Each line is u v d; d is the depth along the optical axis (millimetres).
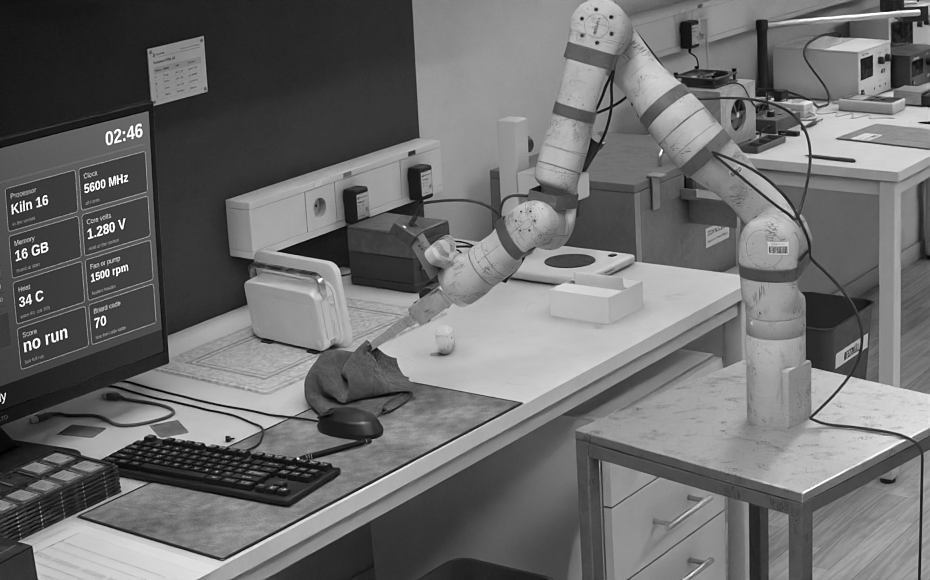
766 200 2903
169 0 3318
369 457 2787
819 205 5778
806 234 2865
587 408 3389
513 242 2887
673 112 2867
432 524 3591
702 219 4180
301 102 3669
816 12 5614
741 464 2772
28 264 2727
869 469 2783
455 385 3103
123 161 2849
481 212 4254
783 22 5126
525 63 4335
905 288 6169
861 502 4455
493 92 4240
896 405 2991
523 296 3591
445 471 2873
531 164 4206
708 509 3682
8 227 2682
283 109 3625
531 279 3675
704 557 3691
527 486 3444
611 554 3386
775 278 2848
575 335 3345
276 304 3287
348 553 3968
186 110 3393
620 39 2868
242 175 3546
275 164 3624
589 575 2993
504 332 3375
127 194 2869
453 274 2936
